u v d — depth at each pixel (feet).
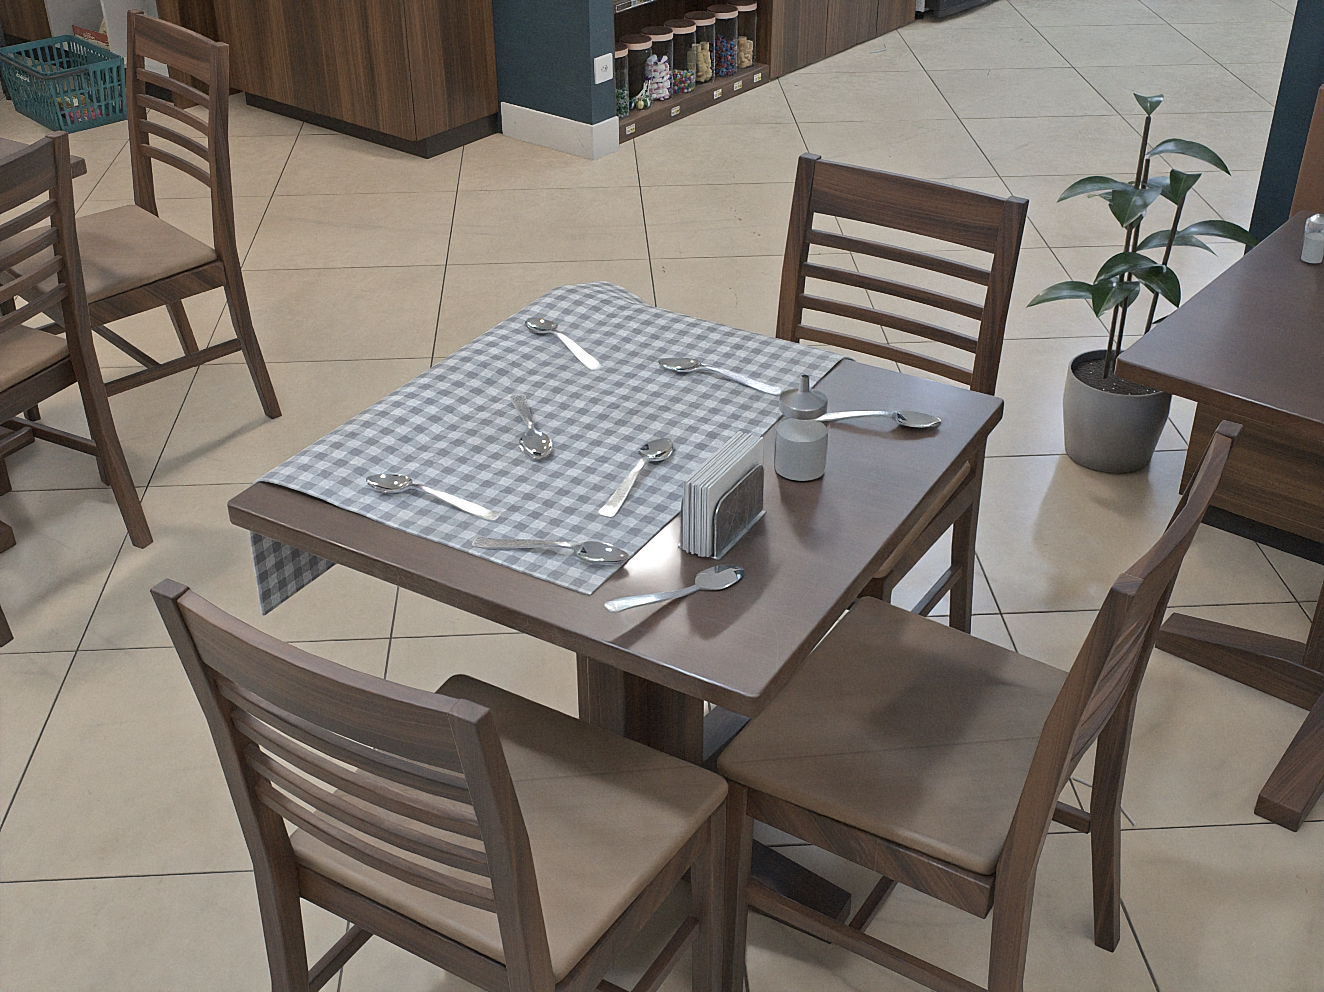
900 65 20.187
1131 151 17.313
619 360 7.559
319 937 7.627
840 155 17.253
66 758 8.760
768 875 7.666
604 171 16.859
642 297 14.047
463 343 13.265
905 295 8.597
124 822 8.320
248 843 5.919
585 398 7.208
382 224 15.584
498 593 5.909
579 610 5.812
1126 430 11.060
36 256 11.127
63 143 9.073
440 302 13.998
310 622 9.850
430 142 17.164
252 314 13.784
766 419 7.045
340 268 14.647
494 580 5.983
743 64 19.263
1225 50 20.696
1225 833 8.203
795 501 6.462
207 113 18.648
